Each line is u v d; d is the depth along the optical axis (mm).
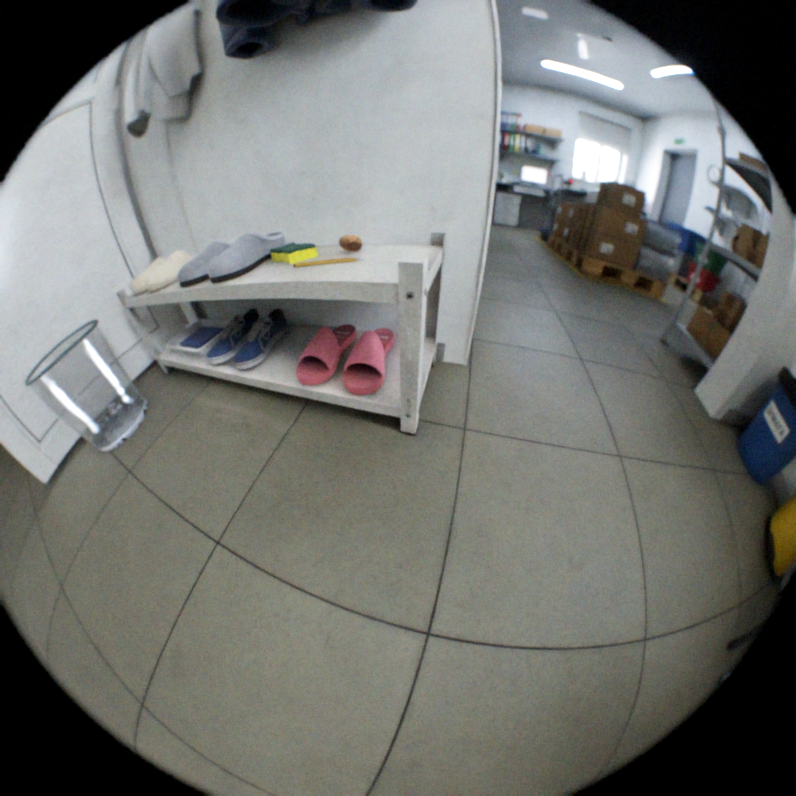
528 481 429
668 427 474
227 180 465
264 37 147
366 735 151
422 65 226
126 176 781
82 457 462
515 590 294
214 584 301
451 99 269
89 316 505
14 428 244
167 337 852
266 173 444
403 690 204
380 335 633
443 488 434
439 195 414
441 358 700
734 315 402
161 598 261
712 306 1327
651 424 490
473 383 638
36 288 275
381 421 558
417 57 214
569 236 1762
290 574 328
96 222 412
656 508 334
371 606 296
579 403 566
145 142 356
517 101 2252
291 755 109
